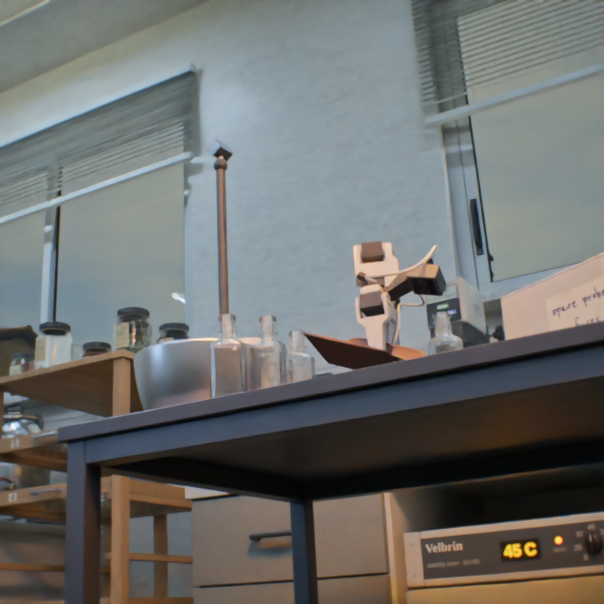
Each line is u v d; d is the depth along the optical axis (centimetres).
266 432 104.2
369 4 319.9
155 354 121.6
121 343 255.2
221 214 161.9
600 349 87.0
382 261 122.7
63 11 362.3
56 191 386.5
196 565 205.3
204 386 119.4
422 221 285.0
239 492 150.9
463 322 220.8
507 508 241.8
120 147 357.7
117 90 374.4
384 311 117.0
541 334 89.5
